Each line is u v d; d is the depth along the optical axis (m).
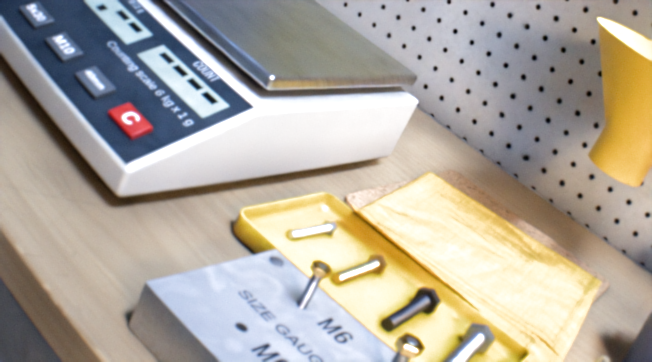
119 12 0.591
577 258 0.780
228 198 0.570
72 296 0.382
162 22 0.600
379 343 0.441
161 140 0.496
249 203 0.580
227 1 0.661
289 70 0.593
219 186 0.579
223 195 0.570
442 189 0.764
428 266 0.612
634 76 0.653
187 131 0.511
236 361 0.363
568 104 0.909
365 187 0.708
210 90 0.552
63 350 0.368
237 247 0.518
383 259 0.570
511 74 0.941
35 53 0.521
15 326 0.422
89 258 0.419
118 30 0.573
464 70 0.966
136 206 0.495
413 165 0.811
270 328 0.403
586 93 0.901
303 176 0.666
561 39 0.918
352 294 0.529
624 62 0.658
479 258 0.668
